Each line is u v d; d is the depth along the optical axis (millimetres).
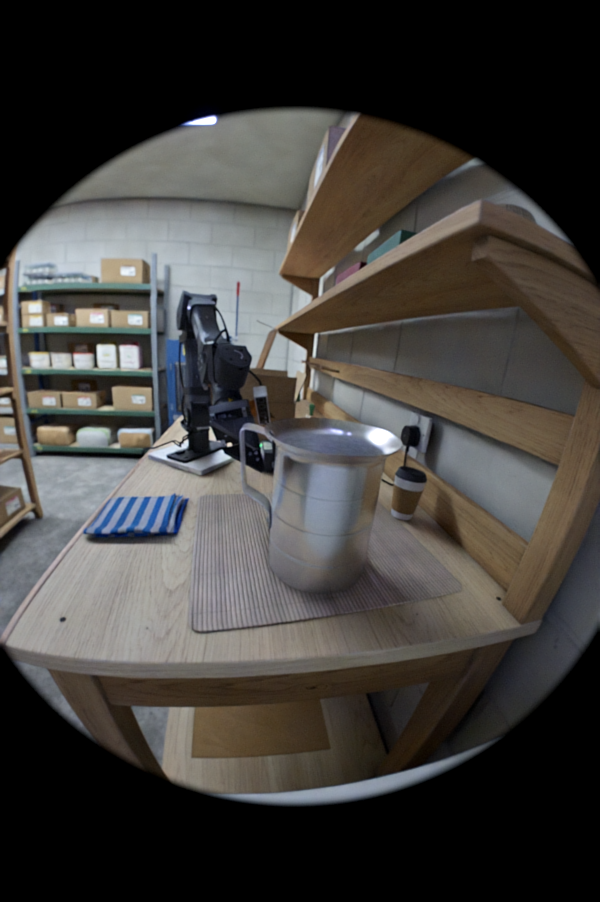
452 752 546
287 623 376
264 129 1641
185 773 654
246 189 2570
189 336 776
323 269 1629
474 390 538
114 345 2798
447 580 469
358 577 447
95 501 2273
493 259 222
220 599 400
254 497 442
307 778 683
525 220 201
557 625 384
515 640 456
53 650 291
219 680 369
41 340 2962
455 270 330
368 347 1152
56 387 3213
